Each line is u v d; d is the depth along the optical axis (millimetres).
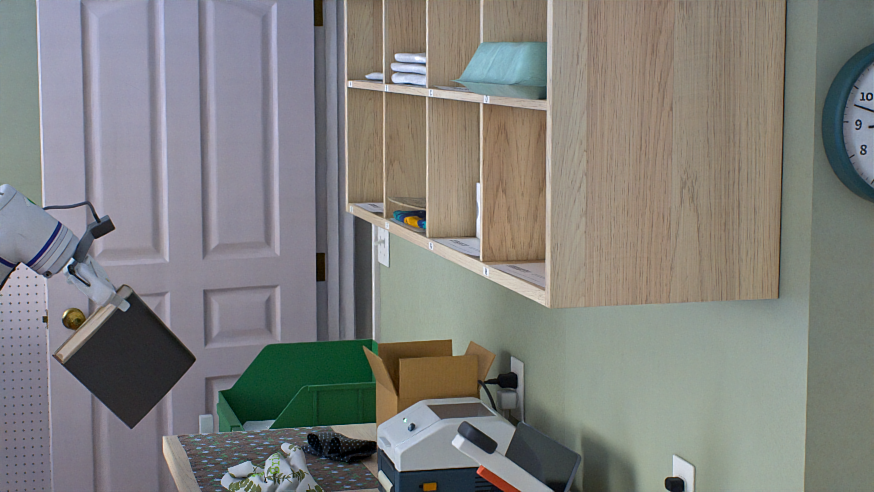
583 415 2714
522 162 2215
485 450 2234
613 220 1942
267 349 4007
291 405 3518
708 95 1954
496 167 2206
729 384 2160
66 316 4671
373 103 3037
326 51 4931
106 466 4782
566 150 1917
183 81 4740
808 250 1936
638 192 1946
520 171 2215
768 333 2045
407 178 2773
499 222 2216
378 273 4151
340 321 5054
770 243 1999
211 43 4766
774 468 2041
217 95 4788
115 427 4777
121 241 4722
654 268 1963
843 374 1962
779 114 1981
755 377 2085
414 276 3803
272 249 4918
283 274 4932
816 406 1958
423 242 2511
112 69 4655
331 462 3146
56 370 4685
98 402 4754
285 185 4903
